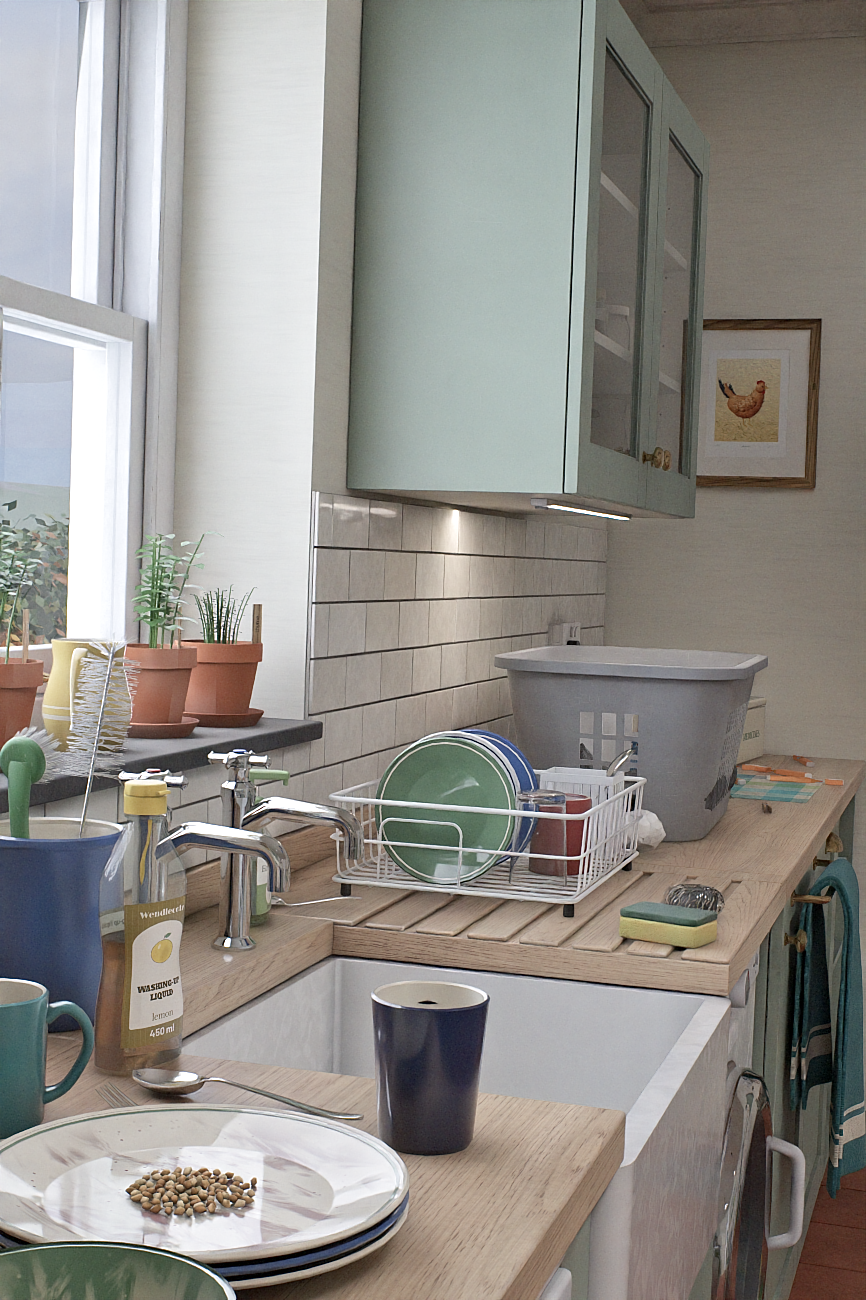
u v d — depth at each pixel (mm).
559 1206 1138
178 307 2387
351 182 2436
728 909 2156
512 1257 1049
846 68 3960
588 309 2385
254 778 1966
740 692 2828
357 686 2524
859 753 3999
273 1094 1318
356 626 2508
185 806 1999
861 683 3992
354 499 2475
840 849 3271
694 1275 1725
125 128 2341
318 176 2329
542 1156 1230
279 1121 1179
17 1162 1090
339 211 2398
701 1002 1879
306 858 2344
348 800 2120
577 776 2359
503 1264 1038
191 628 2404
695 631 4102
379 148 2439
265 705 2375
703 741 2645
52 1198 1054
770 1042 2597
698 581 4096
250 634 2378
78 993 1502
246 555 2377
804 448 4004
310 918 2013
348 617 2474
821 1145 3502
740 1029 2444
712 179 4057
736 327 4034
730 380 4043
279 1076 1397
